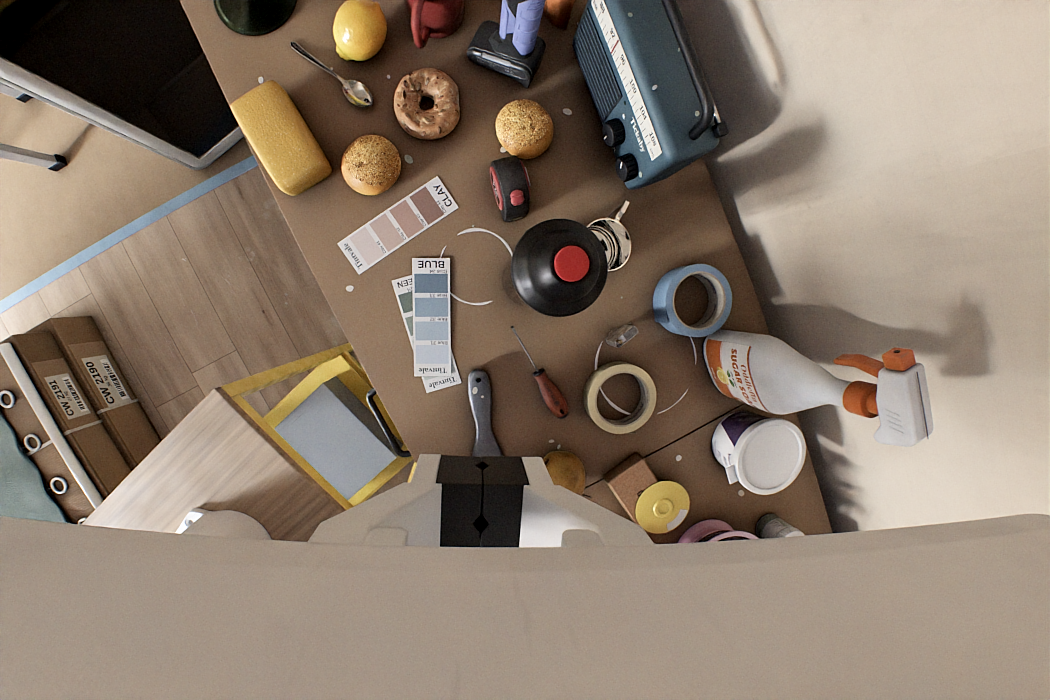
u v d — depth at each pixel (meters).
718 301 0.504
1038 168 0.217
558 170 0.491
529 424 0.525
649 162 0.413
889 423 0.296
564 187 0.494
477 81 0.471
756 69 0.389
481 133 0.478
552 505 0.066
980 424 0.325
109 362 1.146
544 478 0.077
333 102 0.459
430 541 0.070
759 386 0.433
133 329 1.169
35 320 1.135
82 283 1.138
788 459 0.489
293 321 1.212
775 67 0.367
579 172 0.494
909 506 0.446
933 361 0.348
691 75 0.334
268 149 0.418
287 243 1.185
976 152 0.247
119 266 1.144
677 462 0.550
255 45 0.443
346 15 0.392
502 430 0.523
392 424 1.124
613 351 0.524
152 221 1.138
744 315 0.535
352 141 0.466
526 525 0.073
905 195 0.310
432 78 0.443
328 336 1.227
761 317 0.537
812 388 0.366
